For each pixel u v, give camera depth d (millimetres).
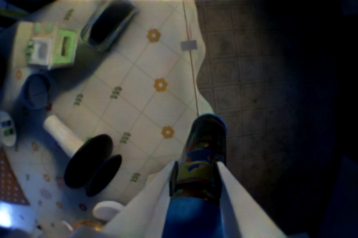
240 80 1063
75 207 458
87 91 377
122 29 346
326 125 1135
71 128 398
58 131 347
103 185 367
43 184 442
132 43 354
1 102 379
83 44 351
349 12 912
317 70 1039
